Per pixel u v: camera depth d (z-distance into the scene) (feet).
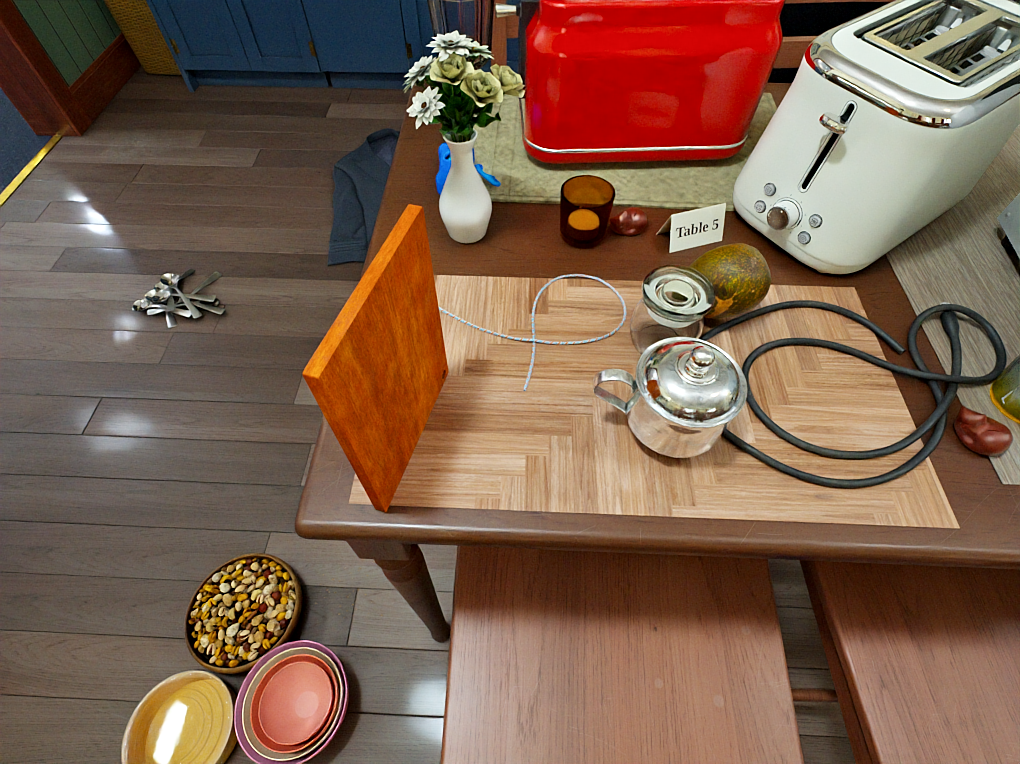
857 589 2.335
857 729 2.179
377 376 1.236
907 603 2.303
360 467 1.289
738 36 1.984
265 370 4.822
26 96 6.481
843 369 1.805
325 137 6.870
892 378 1.784
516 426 1.685
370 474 1.341
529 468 1.604
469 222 2.039
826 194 1.856
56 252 5.685
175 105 7.301
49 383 4.747
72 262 5.601
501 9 2.076
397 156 2.496
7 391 4.701
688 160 2.447
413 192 2.343
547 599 2.314
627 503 1.542
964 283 2.026
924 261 2.092
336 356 1.026
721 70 2.055
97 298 5.316
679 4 1.908
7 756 3.230
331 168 6.506
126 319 5.162
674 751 2.011
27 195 6.222
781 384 1.772
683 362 1.429
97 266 5.567
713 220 2.107
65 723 3.324
